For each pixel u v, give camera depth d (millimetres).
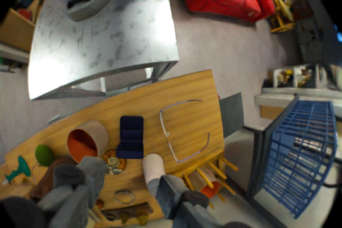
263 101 1304
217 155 312
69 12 119
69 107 896
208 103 300
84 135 229
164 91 267
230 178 388
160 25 221
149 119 268
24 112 655
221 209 296
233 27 1227
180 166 308
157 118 272
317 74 427
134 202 291
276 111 1223
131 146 240
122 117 231
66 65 179
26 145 164
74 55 182
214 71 1233
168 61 243
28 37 308
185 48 1112
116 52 209
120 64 216
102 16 181
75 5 119
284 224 97
